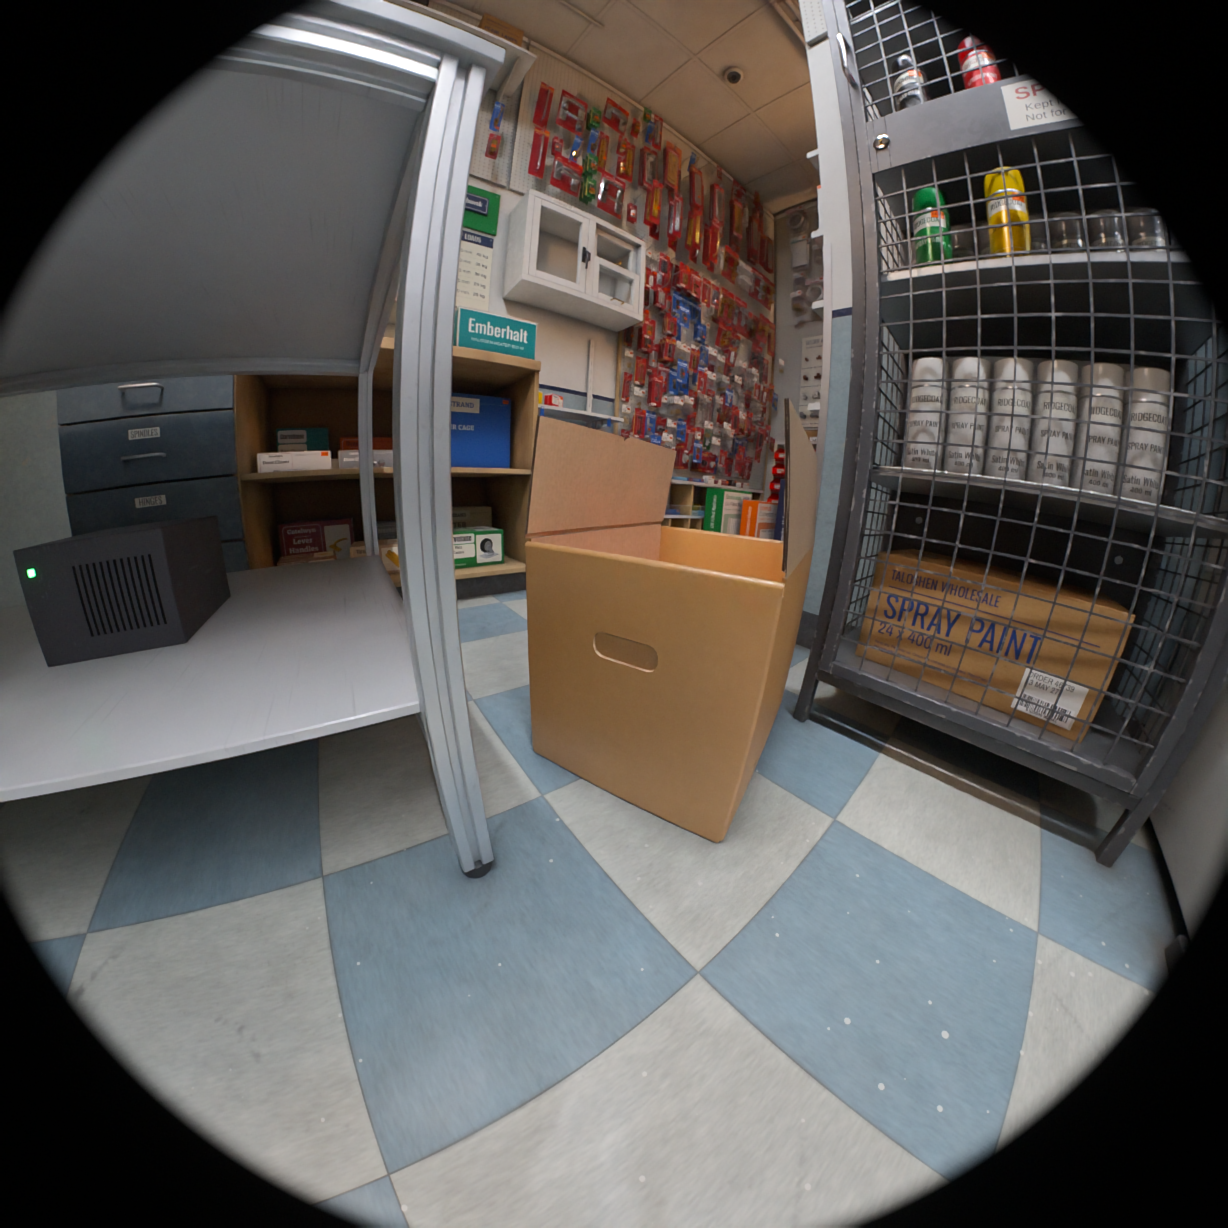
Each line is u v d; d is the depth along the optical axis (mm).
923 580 541
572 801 487
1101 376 264
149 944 170
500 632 1071
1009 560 592
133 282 247
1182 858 166
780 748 605
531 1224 78
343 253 361
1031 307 343
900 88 282
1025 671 409
